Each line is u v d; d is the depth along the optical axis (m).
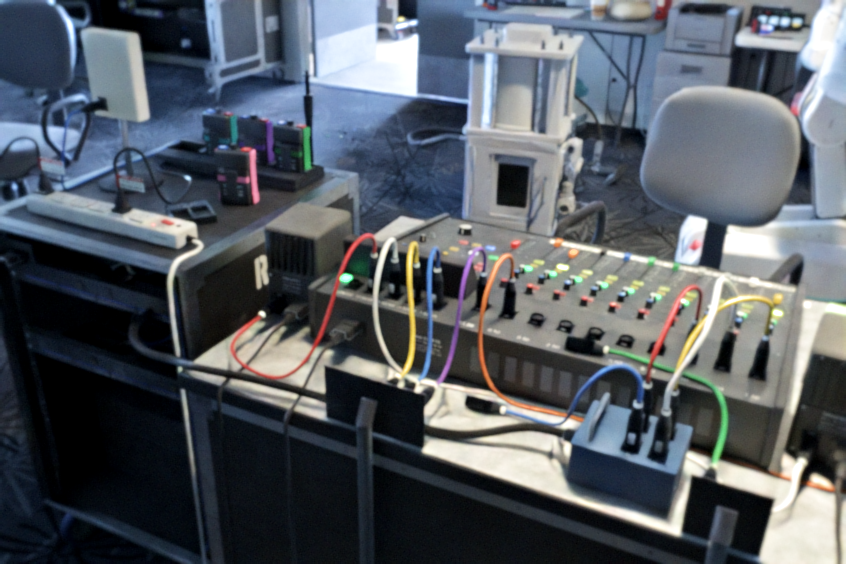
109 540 2.081
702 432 1.215
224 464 1.409
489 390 1.364
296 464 1.367
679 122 2.241
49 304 1.887
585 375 1.268
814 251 2.813
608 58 5.132
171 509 1.979
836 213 2.868
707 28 4.608
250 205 1.760
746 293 1.560
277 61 6.431
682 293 1.139
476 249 1.310
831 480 1.175
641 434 1.109
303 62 6.490
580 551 1.167
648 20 4.869
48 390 1.939
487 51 3.497
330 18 6.601
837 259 2.757
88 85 5.863
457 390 1.363
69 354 1.774
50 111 3.181
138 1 6.930
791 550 1.052
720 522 1.013
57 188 1.828
